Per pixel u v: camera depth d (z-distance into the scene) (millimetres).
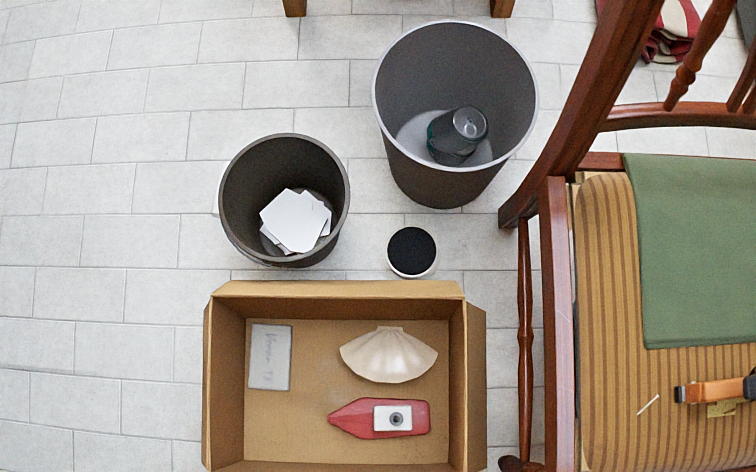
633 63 538
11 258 1192
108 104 1264
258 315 1118
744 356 689
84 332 1159
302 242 1141
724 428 672
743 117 668
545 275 780
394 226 1202
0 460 1099
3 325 1161
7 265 1189
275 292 940
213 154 1236
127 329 1161
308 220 1149
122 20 1309
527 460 933
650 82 1268
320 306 993
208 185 1222
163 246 1196
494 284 1177
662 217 721
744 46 1292
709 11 519
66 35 1305
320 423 1117
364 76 1269
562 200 764
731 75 1275
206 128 1248
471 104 1194
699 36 549
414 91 1154
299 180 1186
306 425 1116
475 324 966
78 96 1269
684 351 691
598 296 719
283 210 1153
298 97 1260
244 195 1109
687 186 742
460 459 922
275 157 1095
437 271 1183
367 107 1254
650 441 672
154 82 1273
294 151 1083
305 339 1150
